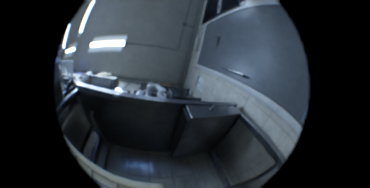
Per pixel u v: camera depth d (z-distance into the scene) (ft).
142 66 6.585
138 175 0.981
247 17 1.413
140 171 1.140
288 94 0.535
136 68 6.510
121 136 1.465
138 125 1.410
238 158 1.297
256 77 1.514
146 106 1.280
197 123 1.236
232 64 2.433
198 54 5.158
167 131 1.636
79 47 2.949
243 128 1.622
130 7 3.885
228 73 2.612
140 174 1.041
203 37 4.636
